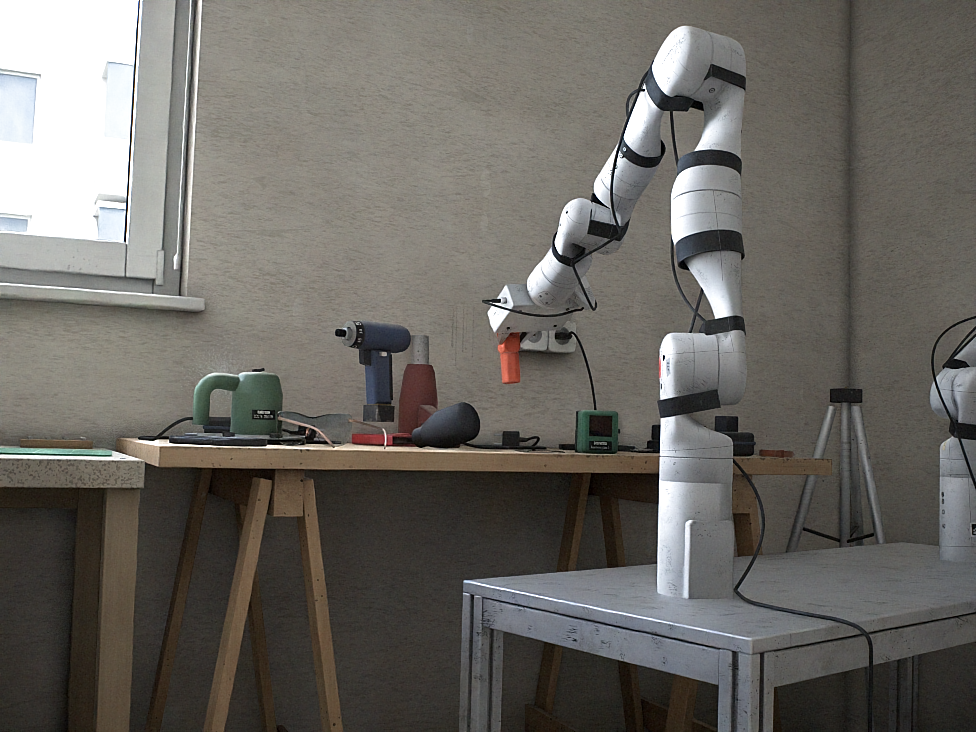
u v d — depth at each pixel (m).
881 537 2.237
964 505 1.769
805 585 1.438
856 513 2.412
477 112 2.361
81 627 1.919
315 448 1.583
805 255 2.731
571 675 2.393
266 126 2.162
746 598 1.267
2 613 1.916
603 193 1.577
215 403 2.094
